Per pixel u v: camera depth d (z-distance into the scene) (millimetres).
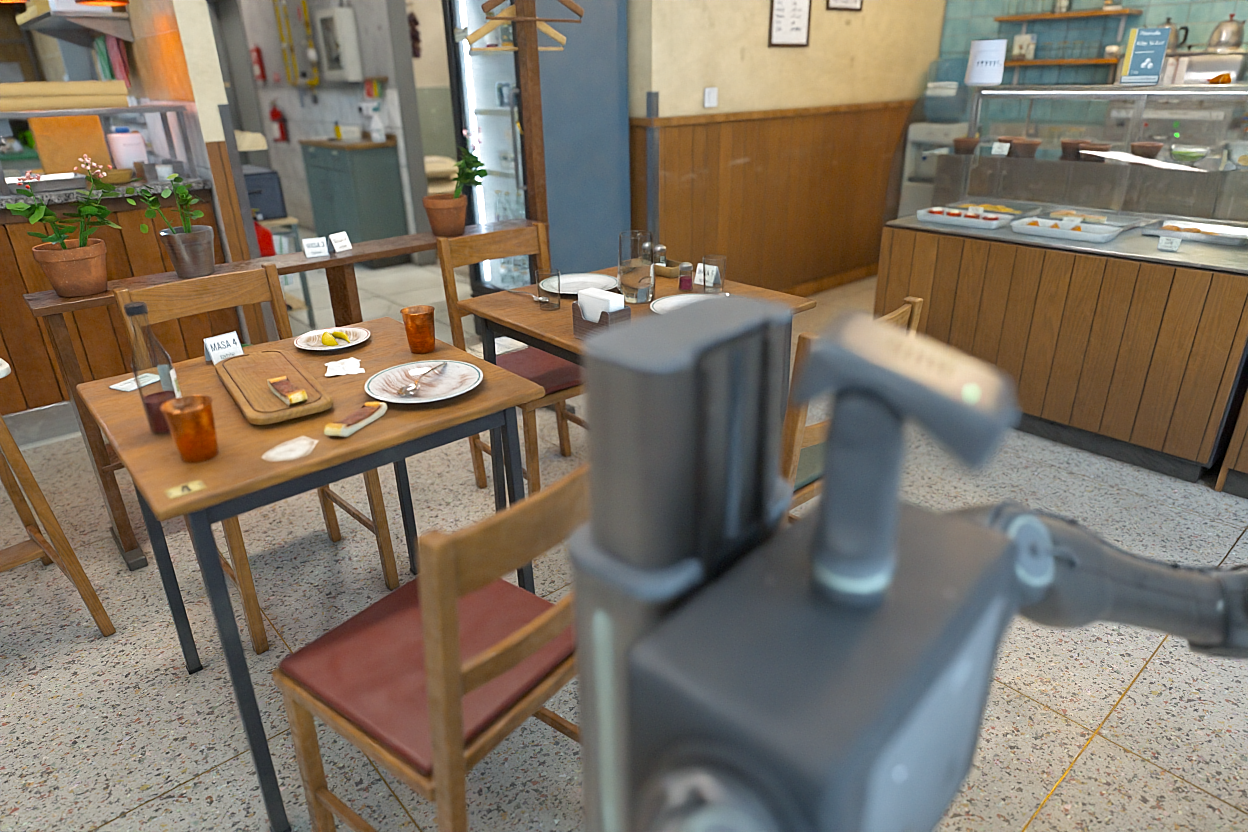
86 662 1942
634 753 610
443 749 987
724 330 648
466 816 1072
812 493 1788
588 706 754
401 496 2145
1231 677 1815
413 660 1256
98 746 1695
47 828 1511
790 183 4498
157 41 3289
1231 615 950
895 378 515
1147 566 915
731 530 709
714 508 682
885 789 553
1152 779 1562
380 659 1259
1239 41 3773
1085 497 2579
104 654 1968
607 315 1717
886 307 3291
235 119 8322
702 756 540
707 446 630
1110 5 4186
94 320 3168
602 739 755
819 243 4858
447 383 1554
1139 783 1554
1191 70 3837
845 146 4743
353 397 1513
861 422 547
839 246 5012
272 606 2134
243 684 1342
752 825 484
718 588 649
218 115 3188
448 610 889
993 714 1726
